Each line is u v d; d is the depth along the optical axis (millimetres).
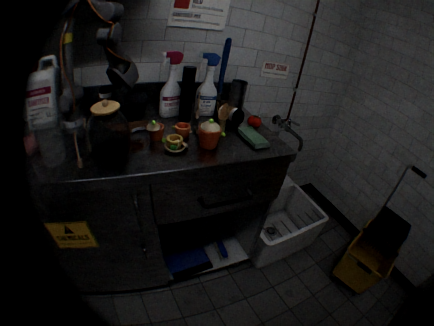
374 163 1479
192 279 1091
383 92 1356
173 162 603
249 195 761
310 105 1523
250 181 777
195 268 1020
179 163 607
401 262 1197
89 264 565
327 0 1118
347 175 1709
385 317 898
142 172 530
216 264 1084
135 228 612
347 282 1118
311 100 1502
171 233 1189
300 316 972
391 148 1344
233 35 987
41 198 361
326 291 1154
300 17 1106
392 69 1256
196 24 859
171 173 573
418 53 1041
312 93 1472
